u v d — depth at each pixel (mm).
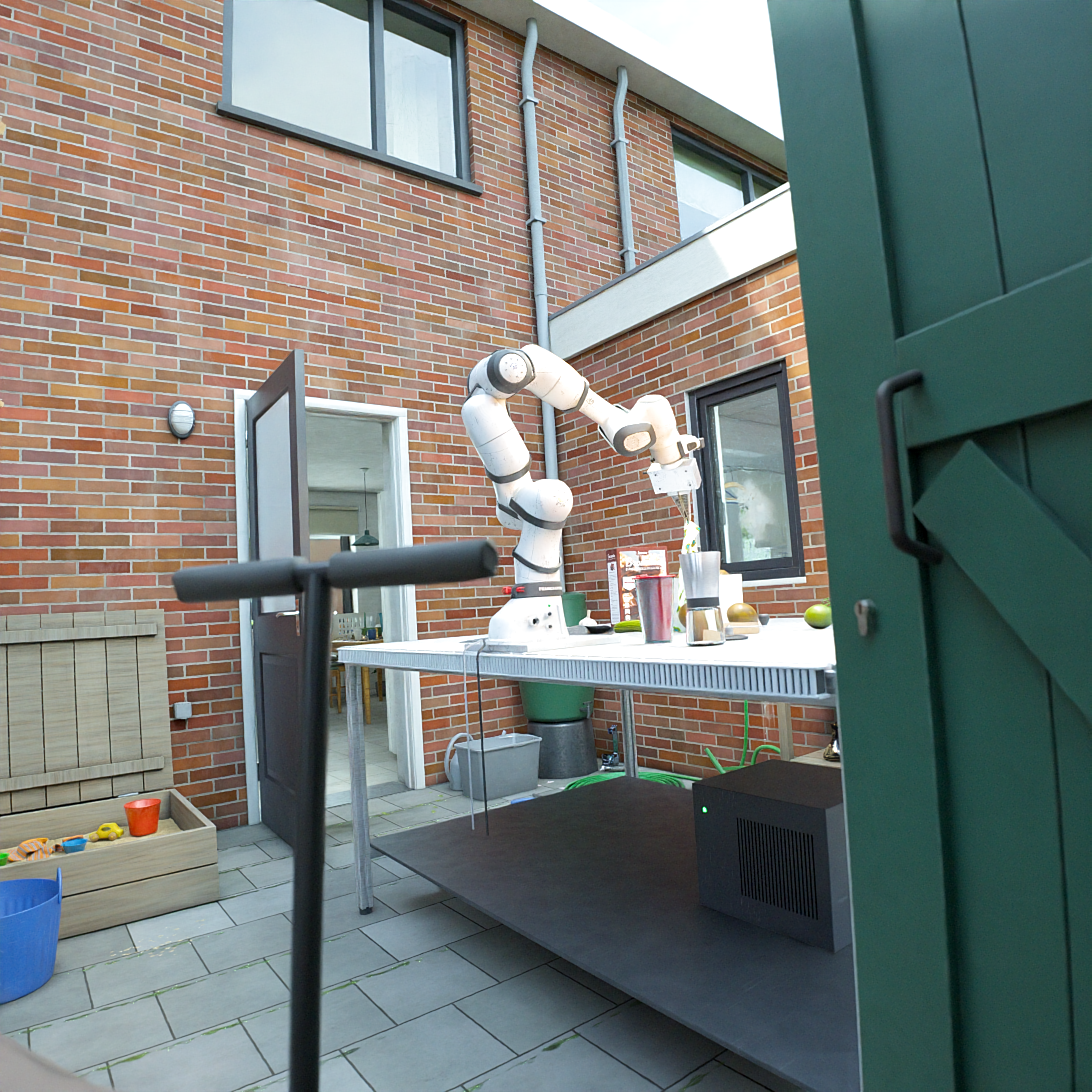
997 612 581
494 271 4763
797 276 3443
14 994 1869
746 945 1548
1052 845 540
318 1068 493
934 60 611
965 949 609
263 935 2257
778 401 3596
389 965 2026
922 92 624
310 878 510
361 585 536
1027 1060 555
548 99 5213
